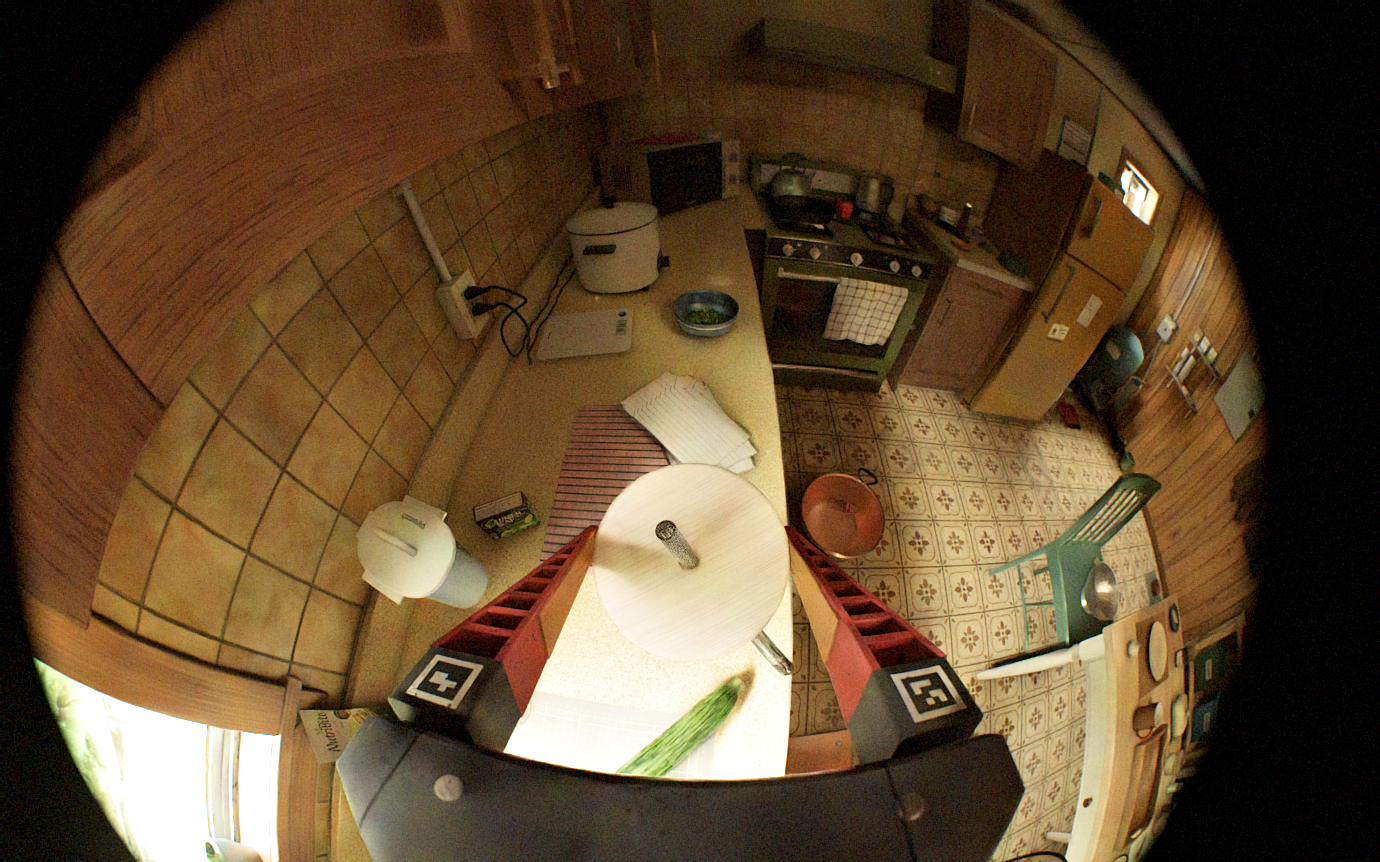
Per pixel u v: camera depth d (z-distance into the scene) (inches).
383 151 3.97
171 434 6.16
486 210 25.77
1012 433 61.05
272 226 2.59
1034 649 36.85
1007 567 41.93
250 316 9.18
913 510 56.07
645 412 25.02
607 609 6.44
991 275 39.64
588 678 17.88
